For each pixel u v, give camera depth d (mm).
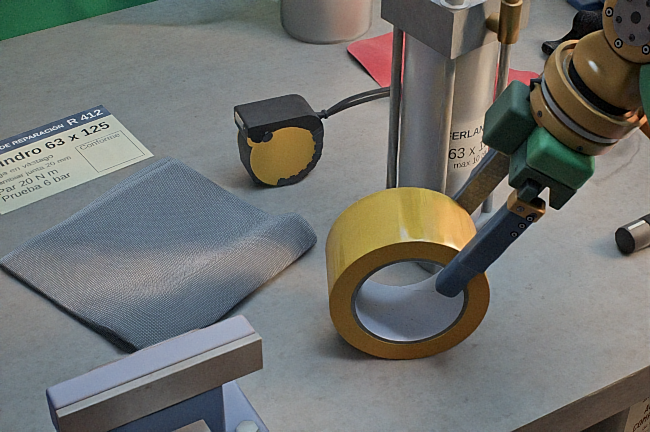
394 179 902
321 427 774
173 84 1120
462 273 753
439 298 832
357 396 796
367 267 766
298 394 798
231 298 857
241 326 666
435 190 856
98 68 1144
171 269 888
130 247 915
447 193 866
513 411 785
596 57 651
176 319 831
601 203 970
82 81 1124
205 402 668
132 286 871
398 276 896
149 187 974
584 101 655
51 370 815
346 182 993
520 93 697
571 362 822
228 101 1095
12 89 1113
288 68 1143
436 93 811
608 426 1450
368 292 839
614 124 656
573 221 950
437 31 769
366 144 1039
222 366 654
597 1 1233
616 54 641
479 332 847
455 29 757
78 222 936
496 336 843
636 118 680
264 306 869
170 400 648
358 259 761
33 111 1082
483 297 789
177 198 962
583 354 828
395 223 769
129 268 894
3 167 1009
